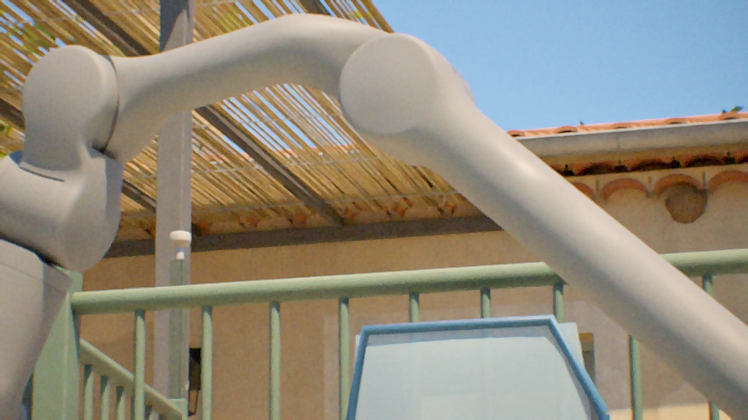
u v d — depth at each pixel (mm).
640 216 7957
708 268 2553
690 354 1084
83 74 1262
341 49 1232
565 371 2577
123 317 8399
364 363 2563
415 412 2607
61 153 1262
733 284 7797
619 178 7904
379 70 1178
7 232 1274
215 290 2711
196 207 8071
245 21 6113
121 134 1279
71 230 1256
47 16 5754
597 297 1119
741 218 7854
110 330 8398
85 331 8426
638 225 7950
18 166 1278
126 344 8368
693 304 1092
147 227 8478
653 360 7800
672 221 7920
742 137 7549
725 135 7554
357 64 1187
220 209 8086
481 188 1155
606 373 7832
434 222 8123
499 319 2521
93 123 1257
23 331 1253
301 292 2681
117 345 8377
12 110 6568
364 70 1183
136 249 8421
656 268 1107
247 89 1255
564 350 2498
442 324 2537
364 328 2562
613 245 1116
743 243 7827
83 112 1257
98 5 5686
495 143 1157
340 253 8233
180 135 4313
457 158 1158
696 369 1083
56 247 1256
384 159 7378
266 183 7724
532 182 1144
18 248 1255
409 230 8141
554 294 2602
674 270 1112
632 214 7968
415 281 2643
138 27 5871
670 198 7894
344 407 2633
